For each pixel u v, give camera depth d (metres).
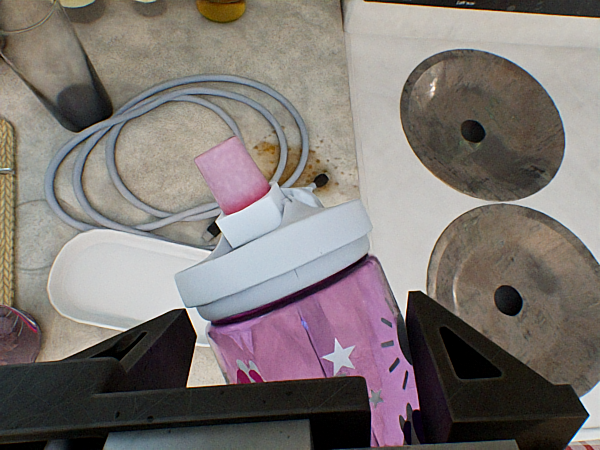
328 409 0.073
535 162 0.550
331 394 0.076
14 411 0.079
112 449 0.074
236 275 0.115
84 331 0.374
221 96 0.474
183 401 0.077
